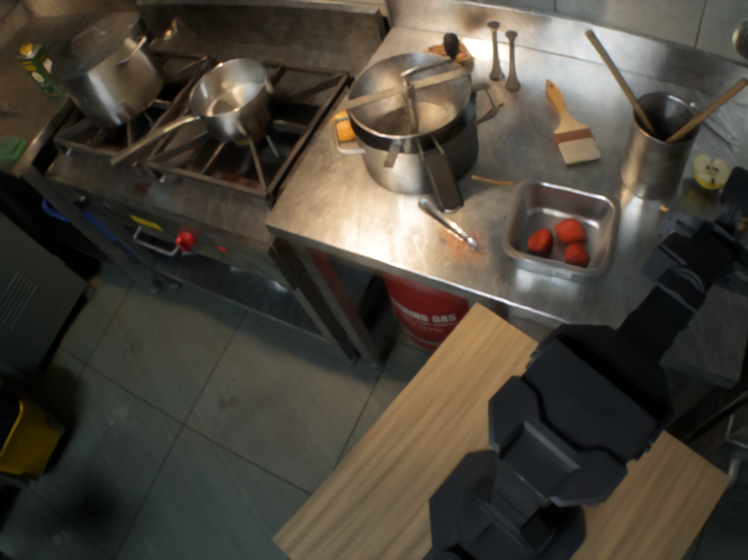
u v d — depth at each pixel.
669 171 0.817
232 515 1.677
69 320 2.193
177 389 1.927
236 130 1.165
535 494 0.330
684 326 0.434
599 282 0.851
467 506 0.648
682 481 0.665
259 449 1.762
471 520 0.639
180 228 1.261
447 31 1.187
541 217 0.926
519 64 1.104
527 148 0.999
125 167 1.364
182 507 1.722
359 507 0.754
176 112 1.417
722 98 0.697
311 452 1.722
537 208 0.930
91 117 1.315
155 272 1.975
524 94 1.062
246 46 1.486
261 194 1.119
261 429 1.792
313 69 1.269
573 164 0.962
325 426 1.751
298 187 1.073
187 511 1.712
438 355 0.832
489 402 0.340
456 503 0.720
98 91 1.226
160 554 1.660
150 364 2.000
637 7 0.914
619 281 0.843
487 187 0.978
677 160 0.793
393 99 1.008
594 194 0.851
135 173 1.343
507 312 0.916
